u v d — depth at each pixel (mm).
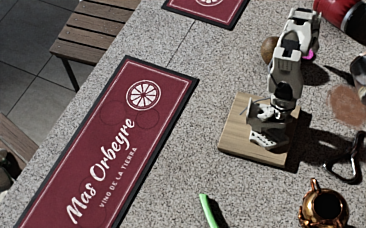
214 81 1160
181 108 1129
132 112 1141
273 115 999
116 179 1056
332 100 1089
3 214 1054
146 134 1105
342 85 1107
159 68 1199
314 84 1118
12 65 2503
